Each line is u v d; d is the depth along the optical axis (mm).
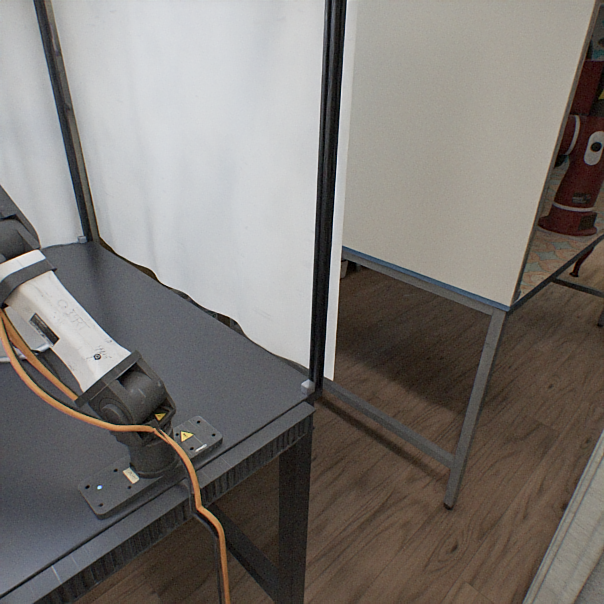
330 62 574
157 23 862
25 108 1214
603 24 2363
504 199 1136
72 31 1119
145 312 1053
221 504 1647
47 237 1373
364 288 3192
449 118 1169
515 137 1073
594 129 1571
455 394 2216
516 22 997
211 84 816
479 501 1685
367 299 3050
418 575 1439
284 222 777
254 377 854
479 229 1207
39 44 1185
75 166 1318
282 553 1057
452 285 1319
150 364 881
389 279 3329
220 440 703
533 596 909
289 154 719
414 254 1377
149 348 928
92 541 566
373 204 1425
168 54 863
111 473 641
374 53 1258
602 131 1565
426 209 1300
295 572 1067
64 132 1265
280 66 670
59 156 1308
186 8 782
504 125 1081
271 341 913
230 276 986
